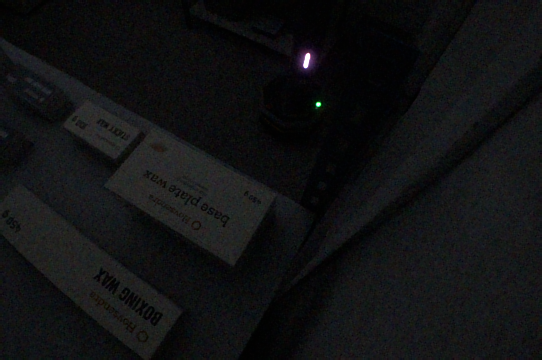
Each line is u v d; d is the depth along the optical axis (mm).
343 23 2583
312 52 1668
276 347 660
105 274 373
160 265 421
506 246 113
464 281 129
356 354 205
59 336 373
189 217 358
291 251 436
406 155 853
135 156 389
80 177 471
